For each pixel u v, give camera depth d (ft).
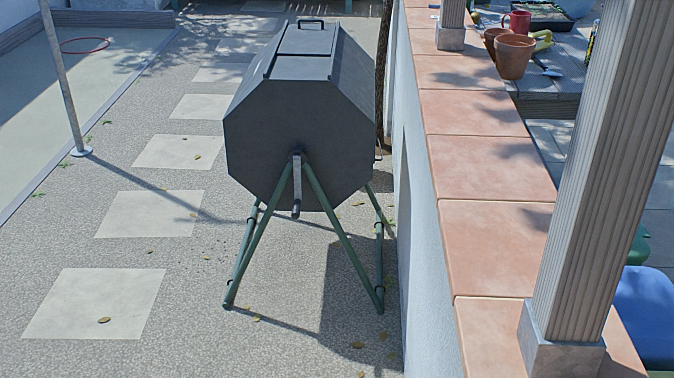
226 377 6.593
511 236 3.391
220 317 7.385
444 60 5.863
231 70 14.615
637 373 2.555
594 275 2.218
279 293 7.764
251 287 7.861
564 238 2.196
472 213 3.588
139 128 11.869
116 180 10.163
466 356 2.633
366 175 6.582
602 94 1.888
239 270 7.198
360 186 6.663
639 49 1.757
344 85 6.267
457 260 3.205
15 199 9.610
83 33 17.038
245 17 18.514
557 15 8.395
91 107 12.690
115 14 17.273
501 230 3.441
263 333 7.159
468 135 4.489
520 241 3.352
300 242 8.700
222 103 12.921
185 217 9.226
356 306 7.563
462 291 2.994
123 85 13.725
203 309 7.504
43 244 8.631
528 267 3.157
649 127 1.888
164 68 14.720
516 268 3.150
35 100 12.990
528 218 3.546
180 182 10.118
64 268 8.169
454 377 3.268
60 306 7.534
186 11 19.069
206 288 7.840
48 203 9.548
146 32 17.145
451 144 4.347
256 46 16.163
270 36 16.922
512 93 6.412
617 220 2.082
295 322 7.318
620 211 2.062
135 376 6.599
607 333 2.753
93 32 17.122
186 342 7.031
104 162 10.692
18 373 6.627
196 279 7.992
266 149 6.473
